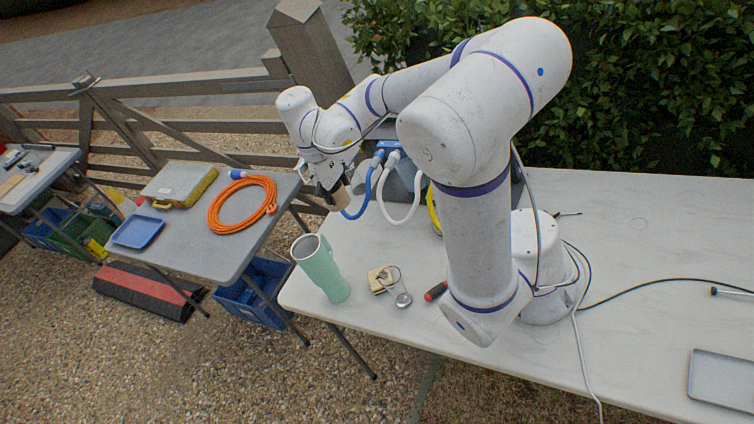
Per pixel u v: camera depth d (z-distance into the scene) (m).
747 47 1.329
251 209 2.102
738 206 1.305
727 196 1.337
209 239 2.063
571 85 1.575
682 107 1.456
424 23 1.792
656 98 1.537
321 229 1.849
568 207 1.504
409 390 2.072
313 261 1.409
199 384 2.502
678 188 1.410
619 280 1.284
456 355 1.310
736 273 1.188
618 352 1.162
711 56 1.300
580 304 1.278
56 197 4.667
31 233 3.986
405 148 0.710
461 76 0.646
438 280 1.493
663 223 1.351
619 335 1.188
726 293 1.154
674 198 1.392
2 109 3.823
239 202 2.171
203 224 2.155
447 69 0.805
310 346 2.412
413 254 1.600
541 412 1.823
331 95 1.923
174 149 3.032
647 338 1.160
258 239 1.950
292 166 2.549
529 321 1.280
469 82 0.636
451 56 0.802
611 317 1.225
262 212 2.029
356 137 1.160
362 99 1.162
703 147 1.616
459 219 0.789
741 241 1.238
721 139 1.430
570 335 1.231
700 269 1.227
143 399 2.565
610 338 1.191
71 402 2.742
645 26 1.272
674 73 1.464
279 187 2.139
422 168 0.713
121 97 2.735
